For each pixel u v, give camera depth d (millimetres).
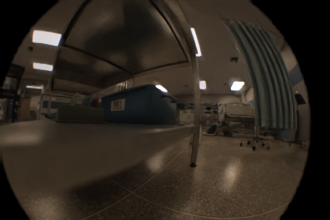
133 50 475
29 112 2954
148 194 313
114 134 60
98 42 349
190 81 4675
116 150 61
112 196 272
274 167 249
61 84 765
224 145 1144
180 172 503
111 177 404
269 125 569
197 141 559
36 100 3503
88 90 1170
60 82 707
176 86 5649
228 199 219
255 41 445
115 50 455
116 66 648
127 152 70
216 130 2175
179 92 6776
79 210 152
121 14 196
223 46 1668
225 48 1712
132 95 379
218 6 468
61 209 113
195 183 379
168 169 545
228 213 153
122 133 66
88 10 112
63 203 141
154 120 363
